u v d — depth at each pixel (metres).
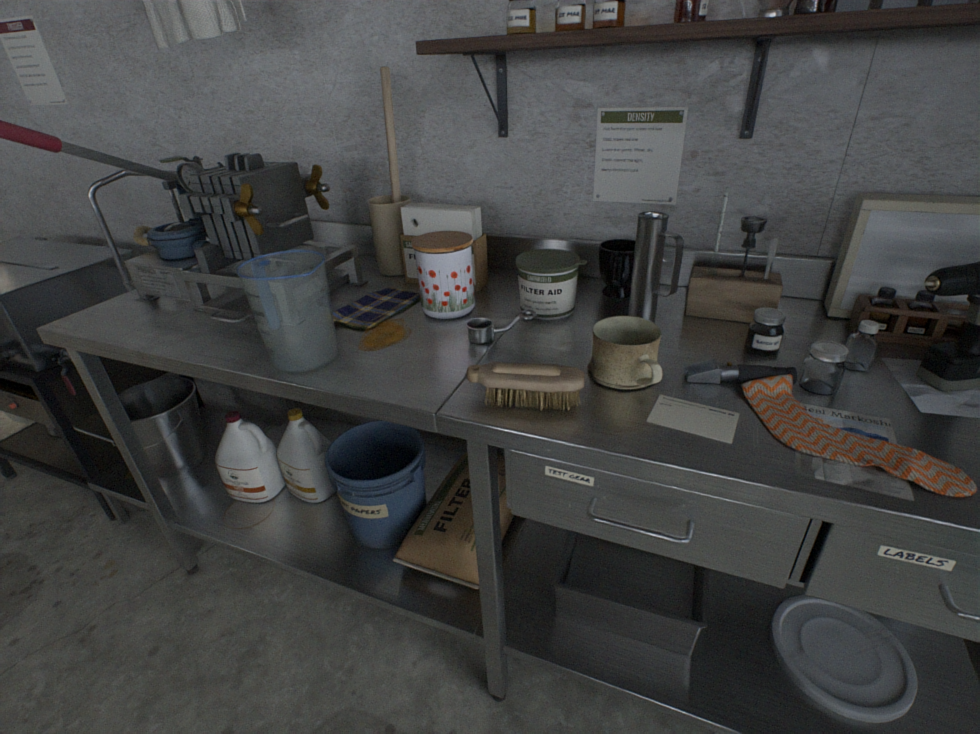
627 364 0.838
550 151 1.231
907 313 0.924
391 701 1.292
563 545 1.249
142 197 1.839
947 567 0.628
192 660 1.405
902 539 0.633
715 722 1.023
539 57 1.143
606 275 1.161
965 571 0.622
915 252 0.949
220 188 1.087
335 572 1.366
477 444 0.866
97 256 1.733
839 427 0.752
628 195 1.211
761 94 1.025
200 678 1.362
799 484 0.659
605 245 1.190
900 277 0.977
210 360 1.014
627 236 1.259
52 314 1.595
